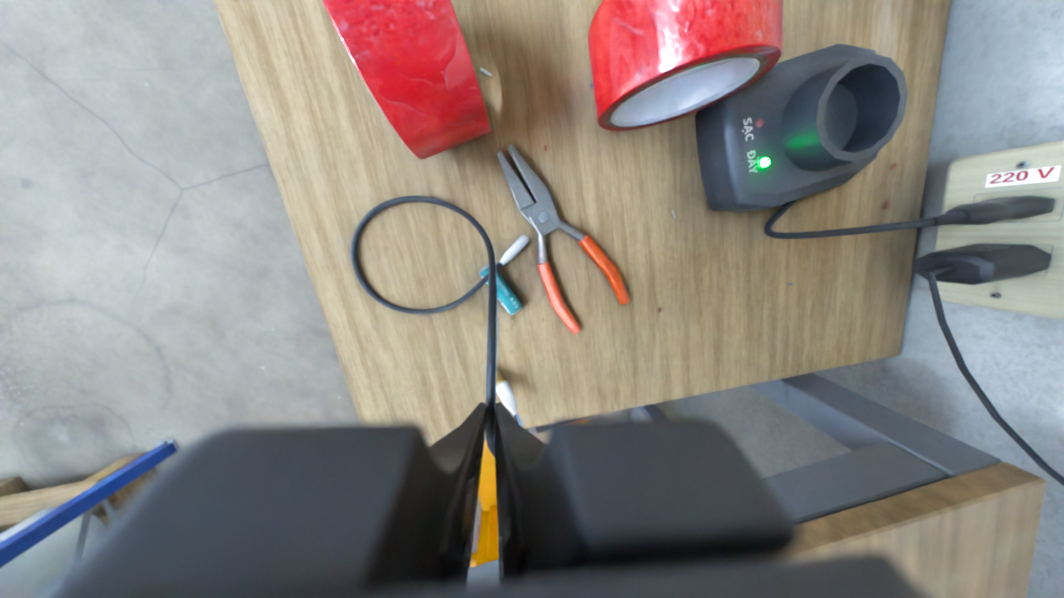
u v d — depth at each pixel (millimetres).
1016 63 204
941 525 176
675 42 133
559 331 262
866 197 254
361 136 216
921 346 280
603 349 269
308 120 211
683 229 249
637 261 252
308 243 230
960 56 228
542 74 215
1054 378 212
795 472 220
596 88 178
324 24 199
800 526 187
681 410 780
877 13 222
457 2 202
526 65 213
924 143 247
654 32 136
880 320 283
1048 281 188
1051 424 217
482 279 227
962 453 199
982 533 180
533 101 219
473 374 265
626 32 145
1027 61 200
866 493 195
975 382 179
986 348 241
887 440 223
